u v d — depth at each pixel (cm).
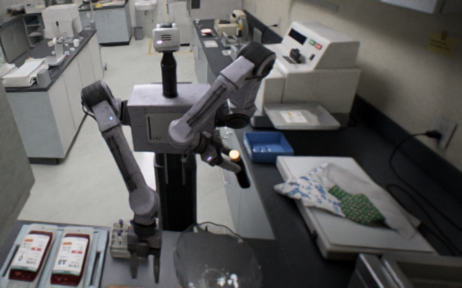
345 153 119.6
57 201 217.9
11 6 599.6
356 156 117.3
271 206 100.4
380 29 127.0
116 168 243.9
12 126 31.8
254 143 131.8
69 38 343.3
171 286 80.4
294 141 130.3
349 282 76.2
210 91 77.7
